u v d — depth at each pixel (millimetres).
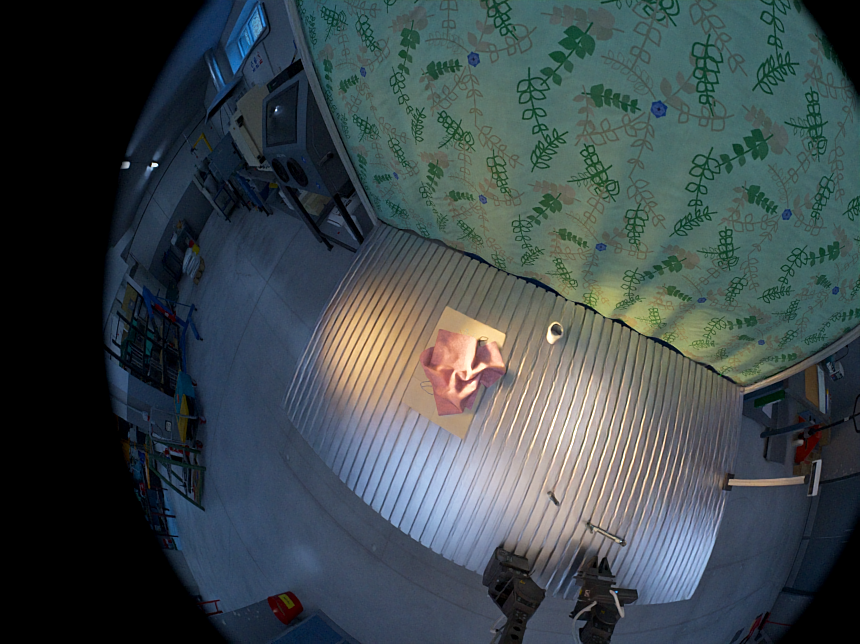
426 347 685
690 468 517
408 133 481
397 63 318
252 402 1235
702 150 234
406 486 529
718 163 229
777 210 192
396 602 791
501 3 188
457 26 239
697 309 502
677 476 519
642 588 370
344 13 199
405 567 928
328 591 706
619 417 603
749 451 1079
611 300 650
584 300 727
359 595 761
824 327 194
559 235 567
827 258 126
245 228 2157
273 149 781
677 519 454
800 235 175
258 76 808
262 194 1944
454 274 781
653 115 244
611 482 531
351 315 723
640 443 569
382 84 364
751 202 227
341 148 561
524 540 477
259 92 615
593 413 611
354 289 762
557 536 487
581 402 626
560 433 604
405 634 661
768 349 402
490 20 217
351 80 361
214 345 1394
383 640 588
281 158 821
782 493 758
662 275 488
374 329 705
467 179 546
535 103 322
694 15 89
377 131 498
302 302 1626
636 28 155
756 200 216
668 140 262
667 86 197
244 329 1504
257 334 1491
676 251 415
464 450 576
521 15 199
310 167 803
